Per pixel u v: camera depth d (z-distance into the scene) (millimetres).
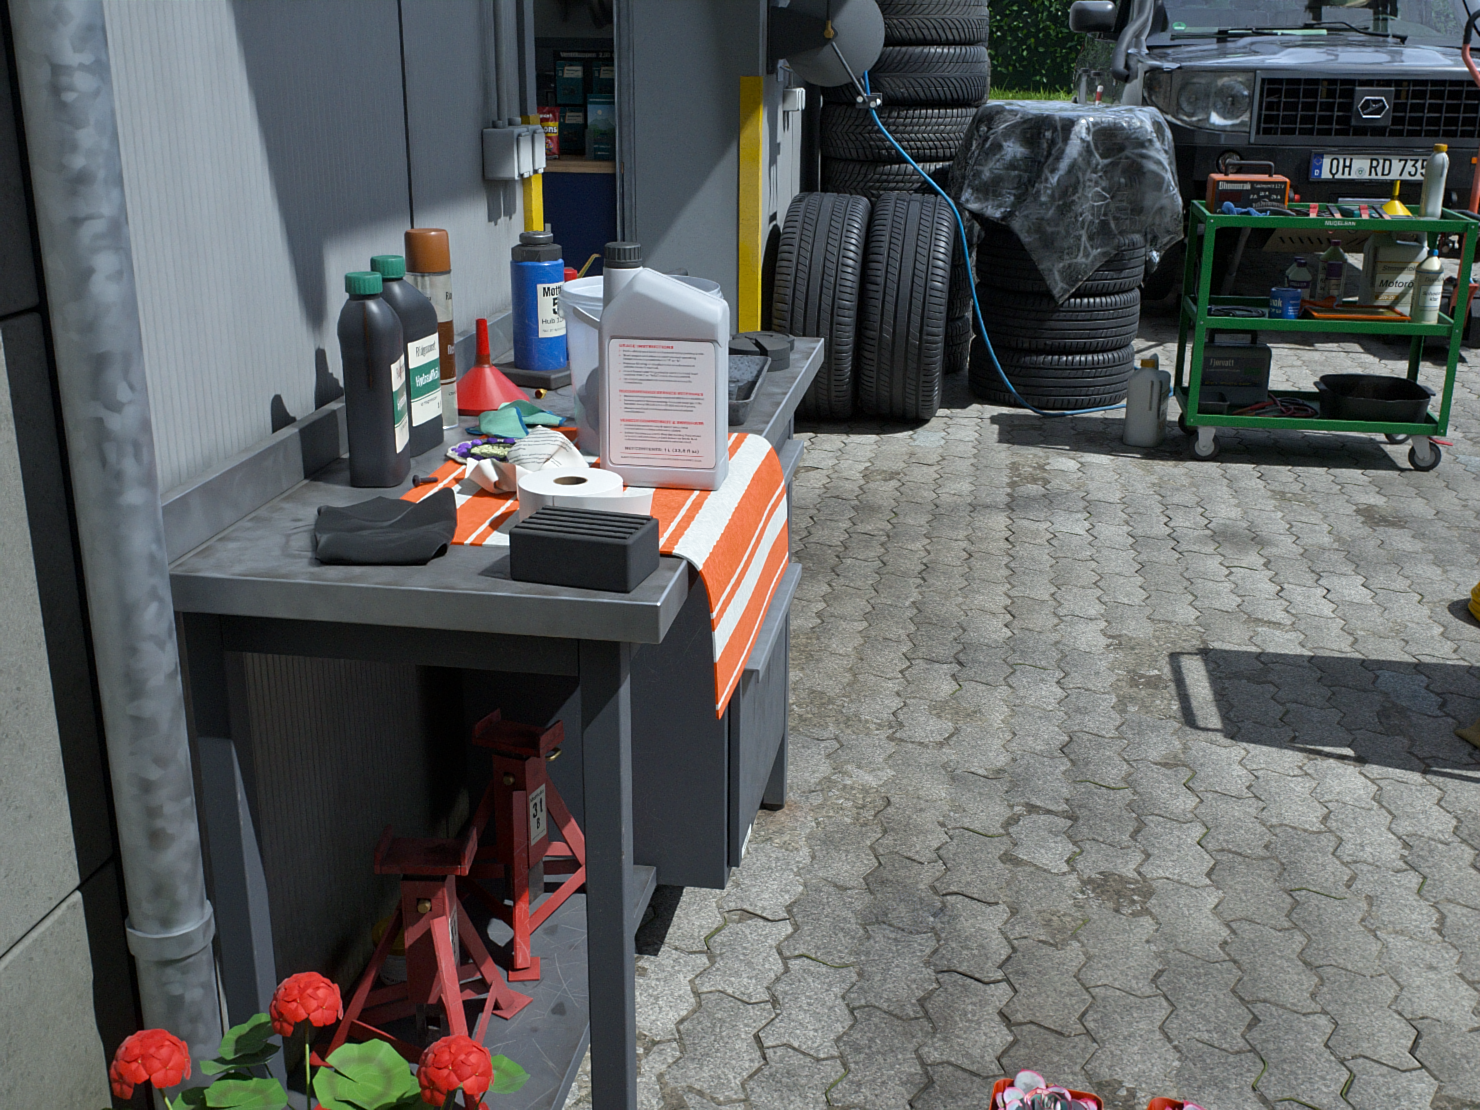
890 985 2309
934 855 2677
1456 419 5742
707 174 5117
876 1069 2123
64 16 1219
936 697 3312
